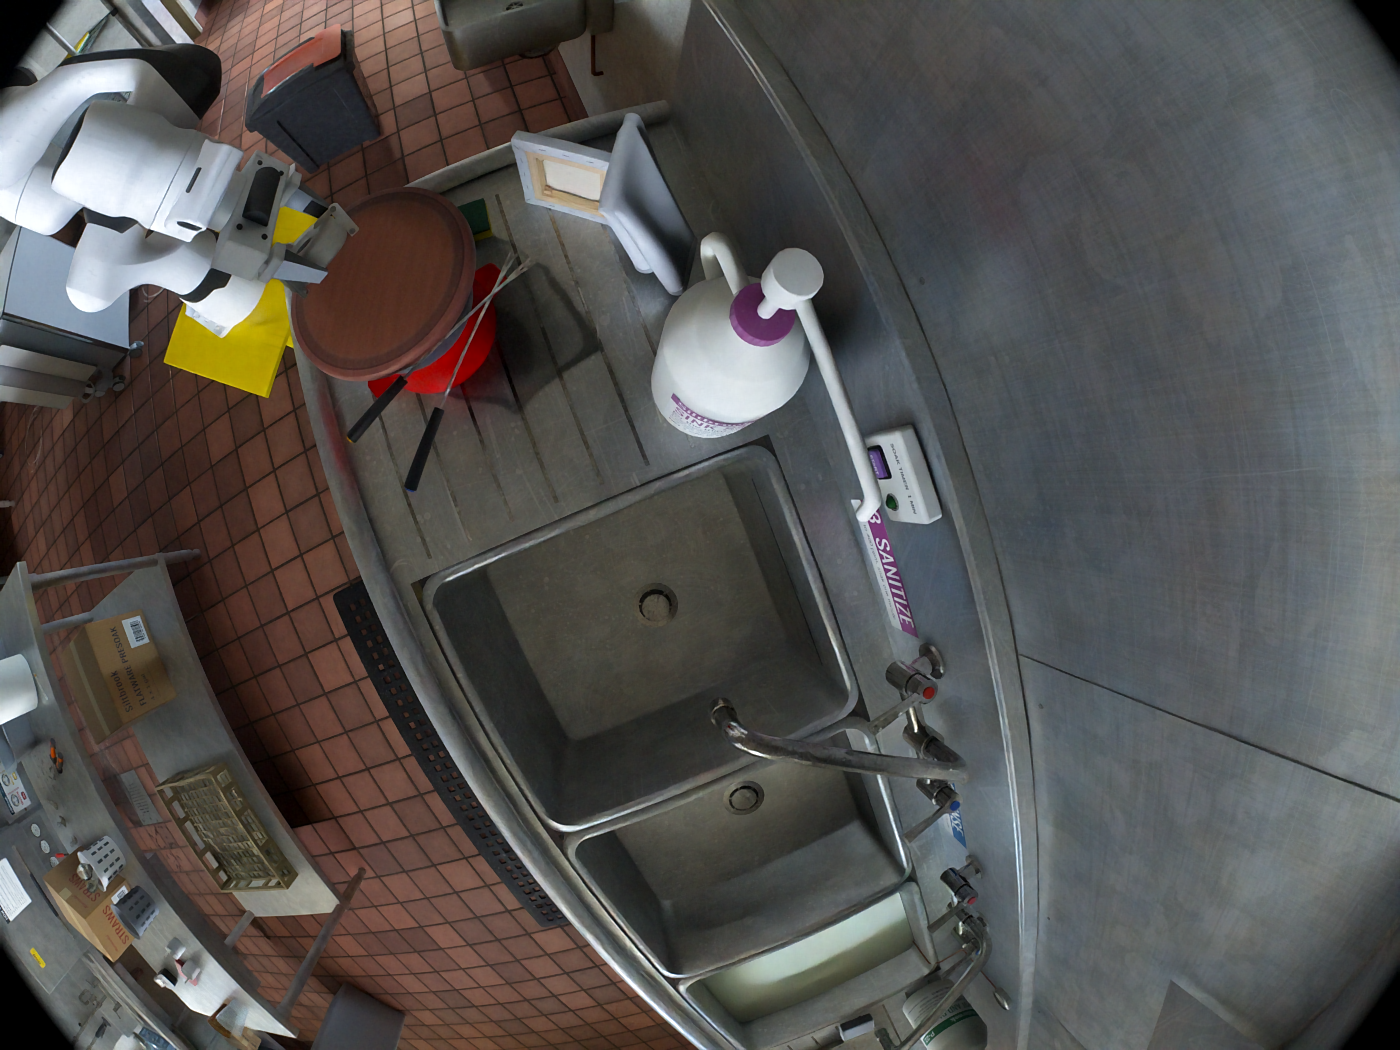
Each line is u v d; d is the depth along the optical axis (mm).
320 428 557
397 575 619
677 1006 726
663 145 649
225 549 1280
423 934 1448
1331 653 125
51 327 554
